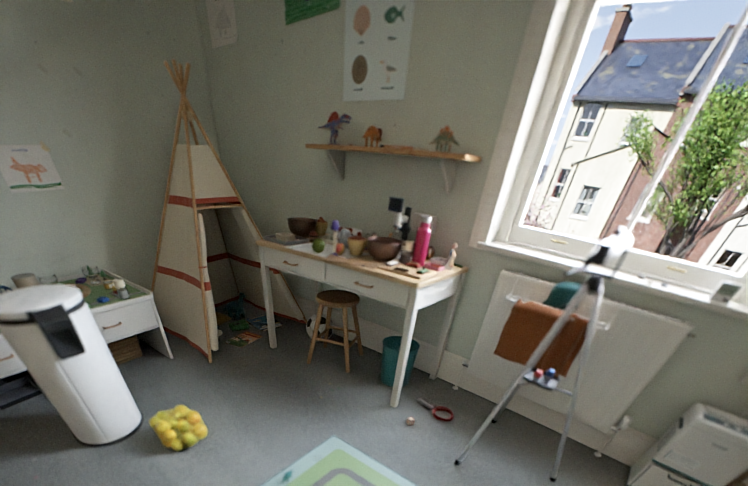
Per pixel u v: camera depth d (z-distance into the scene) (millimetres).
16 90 1504
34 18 1422
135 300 1851
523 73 1167
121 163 1971
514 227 1605
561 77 1196
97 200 1983
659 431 1575
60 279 2035
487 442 1798
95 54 1631
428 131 1490
